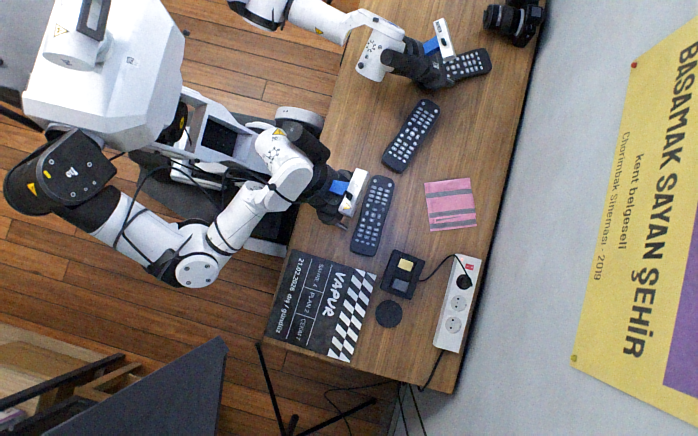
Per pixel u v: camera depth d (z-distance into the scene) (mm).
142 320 1913
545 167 946
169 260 833
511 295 941
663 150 549
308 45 2050
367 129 1185
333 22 966
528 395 736
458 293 1100
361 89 1197
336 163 1175
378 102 1193
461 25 1217
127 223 776
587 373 582
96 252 1945
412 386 1672
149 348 1900
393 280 1081
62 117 721
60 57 623
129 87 740
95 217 748
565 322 684
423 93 1196
